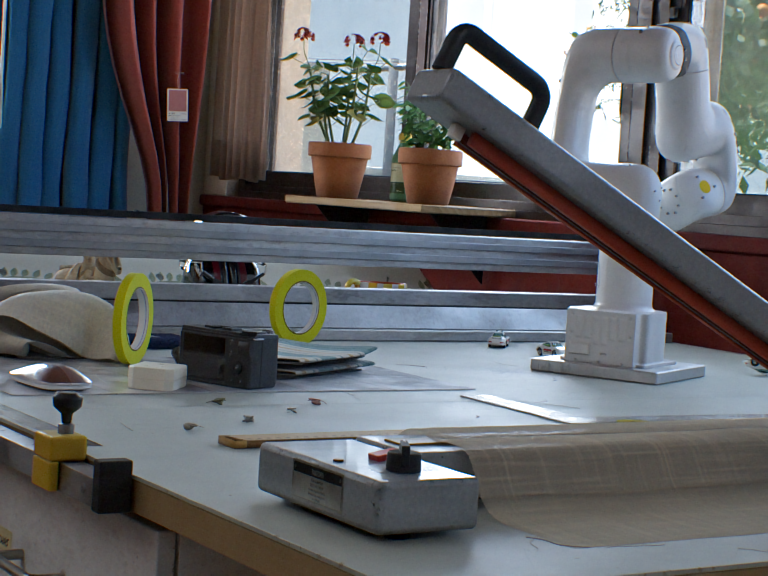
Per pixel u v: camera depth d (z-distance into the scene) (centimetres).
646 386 220.0
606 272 231.7
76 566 143.1
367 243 277.4
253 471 134.7
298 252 270.2
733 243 295.2
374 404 182.6
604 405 195.7
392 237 280.8
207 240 261.6
